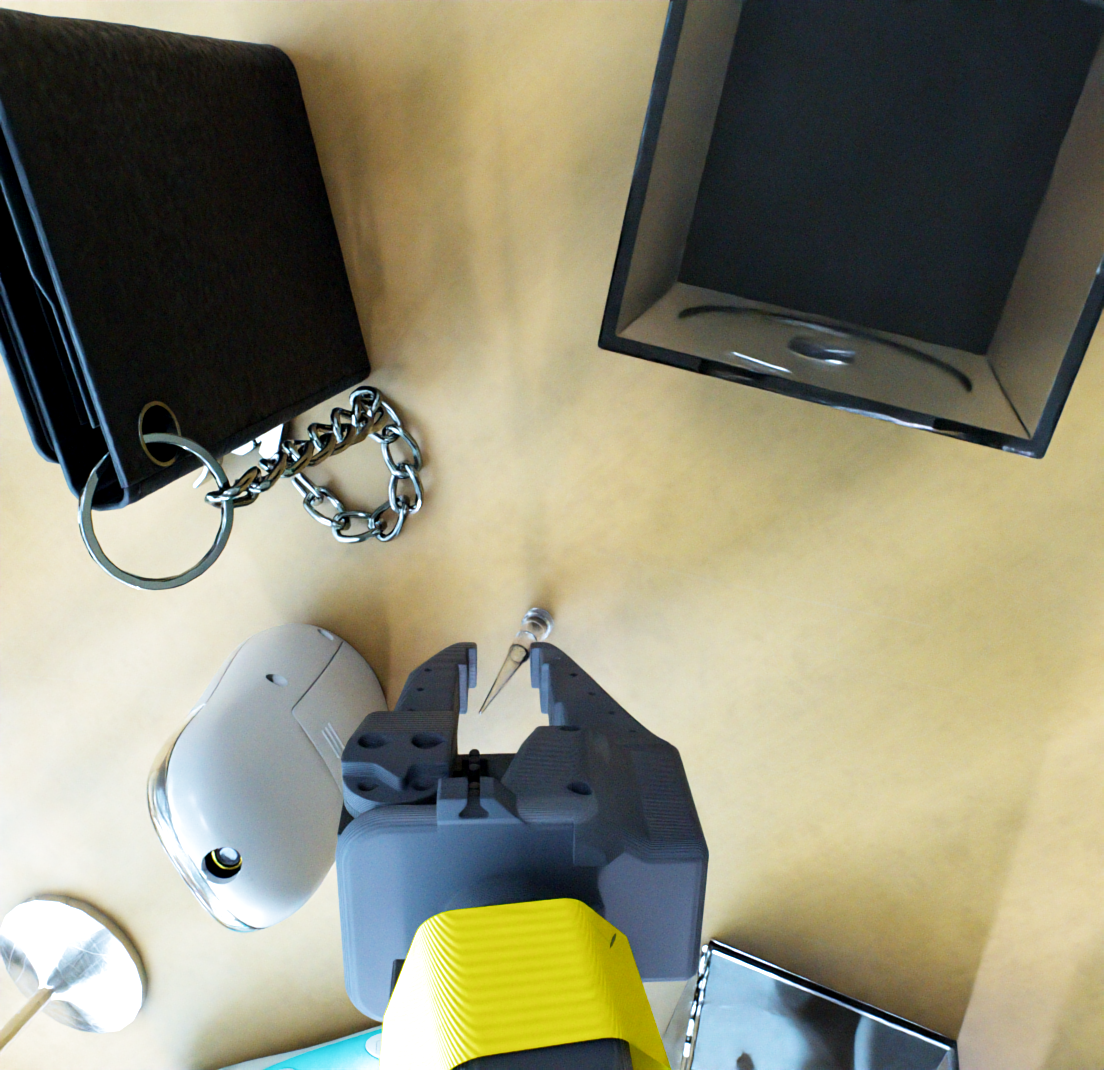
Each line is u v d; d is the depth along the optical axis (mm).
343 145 266
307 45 260
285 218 250
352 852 182
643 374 266
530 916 148
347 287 277
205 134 222
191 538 319
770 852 304
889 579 268
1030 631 263
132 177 197
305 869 244
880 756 285
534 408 277
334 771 268
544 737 203
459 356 277
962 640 268
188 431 206
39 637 348
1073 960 291
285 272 247
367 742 204
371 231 272
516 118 253
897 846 293
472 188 261
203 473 299
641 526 280
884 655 275
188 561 322
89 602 337
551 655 266
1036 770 275
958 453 253
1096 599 256
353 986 194
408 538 300
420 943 146
